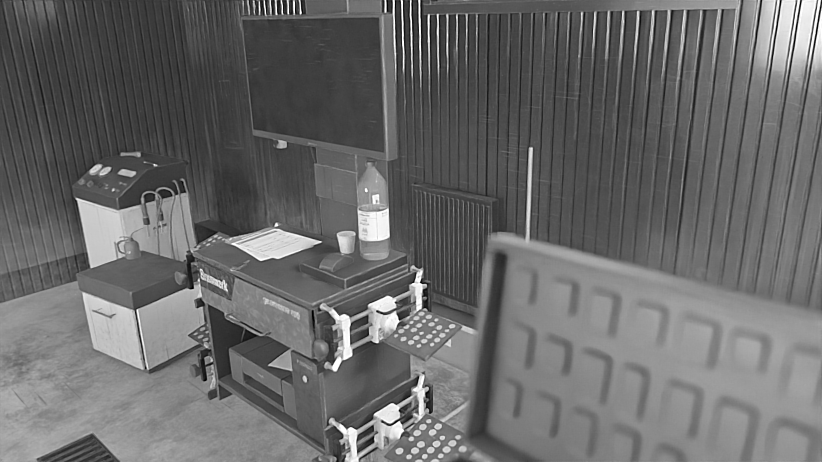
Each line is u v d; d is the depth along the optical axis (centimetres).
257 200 491.7
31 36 426.5
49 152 448.8
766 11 228.7
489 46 312.6
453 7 320.6
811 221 235.6
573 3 276.8
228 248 236.6
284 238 244.8
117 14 462.7
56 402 328.8
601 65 275.9
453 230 347.3
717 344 60.1
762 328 57.4
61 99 447.5
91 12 450.0
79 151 463.0
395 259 212.6
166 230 432.9
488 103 321.4
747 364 57.8
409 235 385.0
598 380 67.9
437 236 357.1
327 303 194.6
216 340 248.1
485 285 74.2
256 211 496.6
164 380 346.1
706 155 255.3
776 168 239.2
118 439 298.7
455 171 347.5
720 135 249.8
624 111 274.0
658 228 276.6
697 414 61.9
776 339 56.7
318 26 204.0
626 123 274.7
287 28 214.9
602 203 291.9
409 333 192.3
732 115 245.0
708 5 240.6
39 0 425.6
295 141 227.8
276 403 232.5
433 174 359.2
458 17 320.8
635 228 283.9
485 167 332.8
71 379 349.4
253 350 246.6
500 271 75.2
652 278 61.5
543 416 73.0
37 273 459.2
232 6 450.7
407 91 357.0
